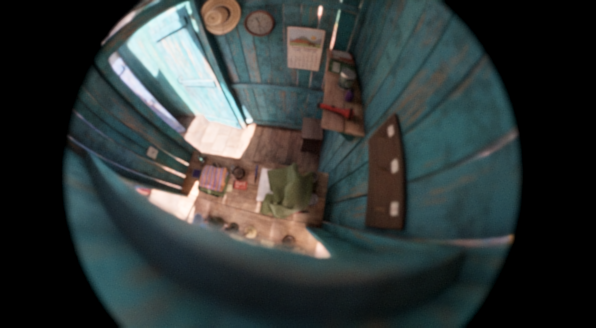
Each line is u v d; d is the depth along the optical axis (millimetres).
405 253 106
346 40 668
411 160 254
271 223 882
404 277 59
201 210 887
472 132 80
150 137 564
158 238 63
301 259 87
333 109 544
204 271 61
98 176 71
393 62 292
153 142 600
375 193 383
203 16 422
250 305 56
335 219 759
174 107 1873
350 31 582
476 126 69
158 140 641
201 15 400
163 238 64
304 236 864
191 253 63
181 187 965
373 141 441
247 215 891
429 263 61
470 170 90
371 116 493
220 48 819
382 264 79
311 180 868
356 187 567
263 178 943
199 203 900
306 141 1694
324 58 885
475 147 78
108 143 247
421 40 129
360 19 441
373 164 425
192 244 65
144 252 58
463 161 111
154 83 1170
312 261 85
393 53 276
